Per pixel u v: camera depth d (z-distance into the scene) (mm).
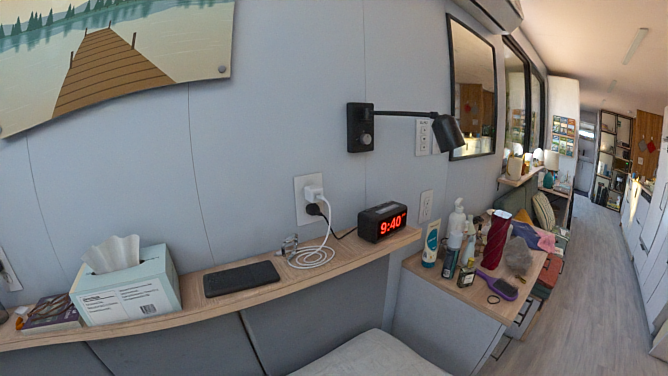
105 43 201
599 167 3072
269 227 521
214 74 356
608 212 2706
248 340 500
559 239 1424
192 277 416
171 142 360
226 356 460
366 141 565
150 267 302
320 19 449
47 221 200
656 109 986
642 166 1568
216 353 443
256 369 522
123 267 290
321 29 459
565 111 1885
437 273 746
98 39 187
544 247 786
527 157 1463
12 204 127
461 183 955
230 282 403
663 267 536
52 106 162
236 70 393
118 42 219
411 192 766
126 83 260
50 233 206
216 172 427
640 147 1546
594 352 670
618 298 946
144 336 329
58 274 220
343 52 507
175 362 380
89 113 236
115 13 187
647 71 558
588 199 3486
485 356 558
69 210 240
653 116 1169
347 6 472
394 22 560
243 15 359
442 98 751
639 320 601
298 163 523
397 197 733
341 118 553
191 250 428
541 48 1433
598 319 899
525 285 607
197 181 409
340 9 465
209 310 338
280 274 451
